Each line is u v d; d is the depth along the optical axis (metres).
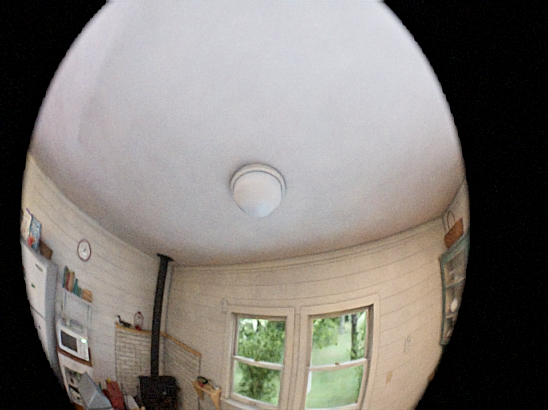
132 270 1.893
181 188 0.783
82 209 1.104
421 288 0.568
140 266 2.048
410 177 0.424
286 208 0.861
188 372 1.623
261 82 0.348
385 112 0.277
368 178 0.556
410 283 0.701
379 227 0.906
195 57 0.281
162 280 2.007
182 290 2.320
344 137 0.435
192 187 0.773
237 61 0.299
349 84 0.275
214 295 1.951
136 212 1.049
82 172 0.588
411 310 0.592
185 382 1.567
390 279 0.889
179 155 0.594
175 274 2.569
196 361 1.646
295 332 1.273
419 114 0.163
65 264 0.772
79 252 1.038
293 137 0.492
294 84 0.336
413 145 0.286
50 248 0.520
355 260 1.196
